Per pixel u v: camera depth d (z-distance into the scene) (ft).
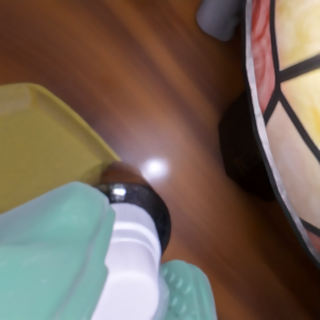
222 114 0.930
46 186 0.679
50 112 0.695
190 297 0.226
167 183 0.815
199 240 0.831
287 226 0.978
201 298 0.230
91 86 0.760
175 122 0.854
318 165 0.179
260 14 0.220
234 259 0.871
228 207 0.890
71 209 0.175
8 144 0.671
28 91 0.670
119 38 0.813
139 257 0.205
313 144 0.176
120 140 0.773
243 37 0.233
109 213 0.201
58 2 0.769
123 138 0.777
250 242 0.905
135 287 0.184
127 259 0.196
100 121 0.756
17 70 0.712
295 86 0.180
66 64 0.746
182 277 0.247
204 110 0.904
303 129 0.181
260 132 0.223
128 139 0.783
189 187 0.843
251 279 0.886
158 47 0.865
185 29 0.916
